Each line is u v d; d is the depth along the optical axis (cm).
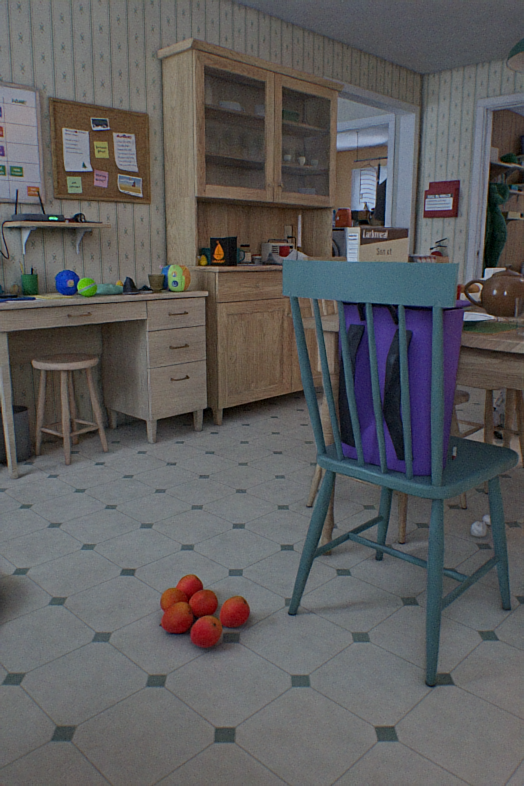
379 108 480.8
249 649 148.7
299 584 160.9
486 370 148.4
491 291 174.7
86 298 266.3
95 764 114.0
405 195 514.3
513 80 447.2
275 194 361.7
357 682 137.1
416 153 505.7
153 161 330.4
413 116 497.4
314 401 148.1
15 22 267.6
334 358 178.7
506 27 386.9
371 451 144.5
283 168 379.7
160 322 297.6
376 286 121.7
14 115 273.7
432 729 122.9
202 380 322.6
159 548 199.7
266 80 342.4
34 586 176.1
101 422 291.4
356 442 141.8
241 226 381.7
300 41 393.3
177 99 319.8
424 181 510.8
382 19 378.0
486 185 483.9
